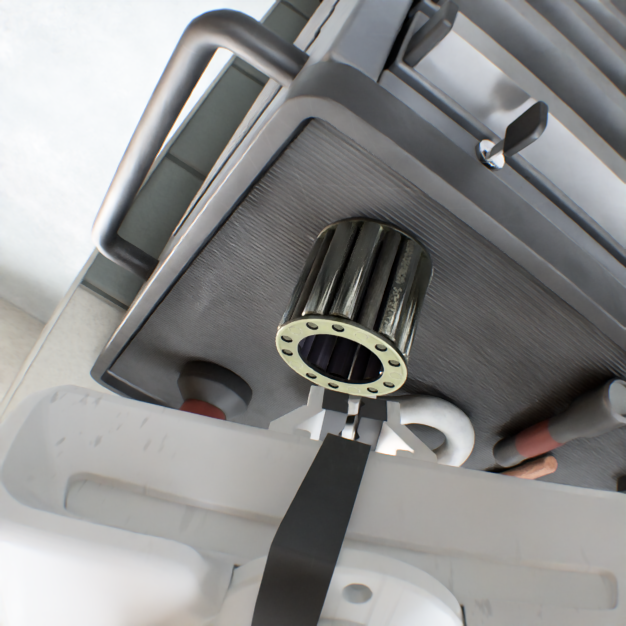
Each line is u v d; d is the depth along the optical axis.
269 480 0.159
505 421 0.444
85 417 0.167
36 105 1.751
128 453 0.157
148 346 0.524
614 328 0.304
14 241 2.492
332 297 0.292
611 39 0.388
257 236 0.355
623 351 0.337
